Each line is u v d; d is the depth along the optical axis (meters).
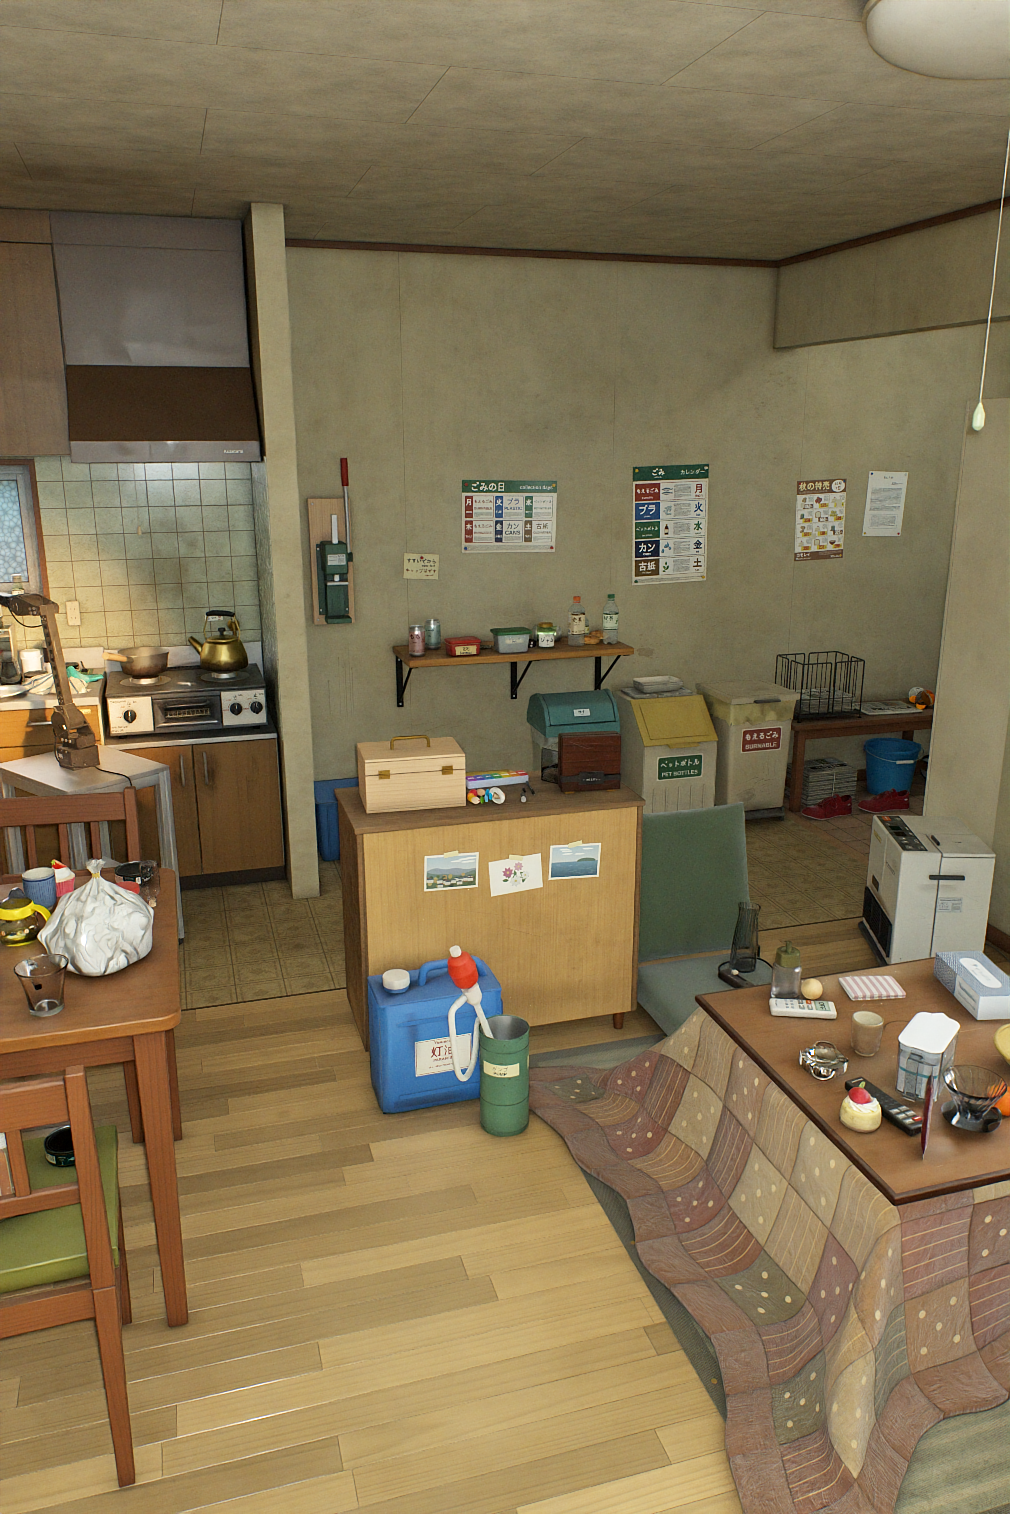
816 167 3.119
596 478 4.872
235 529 4.493
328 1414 2.025
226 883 4.383
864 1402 1.934
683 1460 1.933
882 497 5.297
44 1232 1.856
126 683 4.184
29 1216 1.894
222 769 4.188
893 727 5.265
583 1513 1.839
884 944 3.689
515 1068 2.772
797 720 5.182
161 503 4.387
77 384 3.811
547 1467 1.920
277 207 3.612
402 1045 2.868
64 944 2.128
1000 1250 2.121
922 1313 2.059
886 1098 2.275
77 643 4.437
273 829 4.307
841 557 5.322
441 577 4.792
